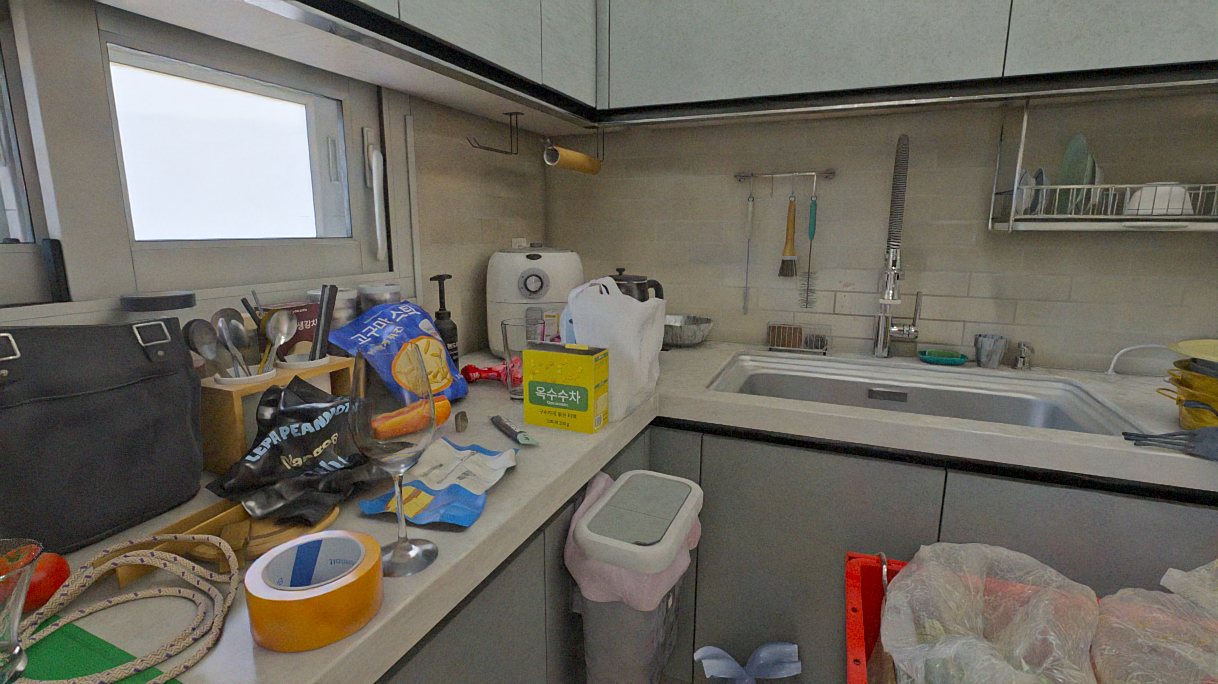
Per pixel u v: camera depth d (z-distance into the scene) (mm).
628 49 1380
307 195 1124
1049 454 943
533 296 1413
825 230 1585
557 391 974
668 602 919
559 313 1389
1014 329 1450
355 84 1180
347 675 467
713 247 1716
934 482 1030
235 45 949
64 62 747
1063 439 943
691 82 1335
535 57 1157
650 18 1347
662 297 1541
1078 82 1092
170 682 431
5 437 548
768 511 1163
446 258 1462
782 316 1671
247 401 798
